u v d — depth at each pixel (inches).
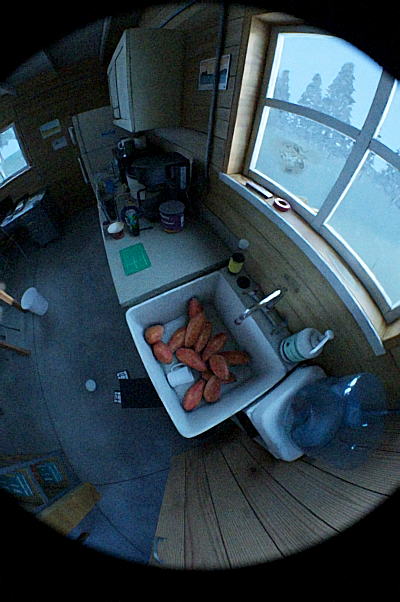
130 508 21.60
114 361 52.09
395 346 9.42
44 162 54.85
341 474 7.02
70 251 76.46
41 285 64.33
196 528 7.17
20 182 52.15
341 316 16.26
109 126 43.25
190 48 10.59
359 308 13.26
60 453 28.74
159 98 20.35
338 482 6.17
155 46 9.32
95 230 85.29
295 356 20.85
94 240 81.06
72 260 73.38
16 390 36.60
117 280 28.34
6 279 63.47
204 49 9.64
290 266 22.02
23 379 40.31
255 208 23.33
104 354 52.87
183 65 14.86
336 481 6.52
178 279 29.46
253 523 6.10
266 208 20.86
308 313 21.64
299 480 10.45
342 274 15.35
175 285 30.60
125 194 43.59
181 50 11.43
